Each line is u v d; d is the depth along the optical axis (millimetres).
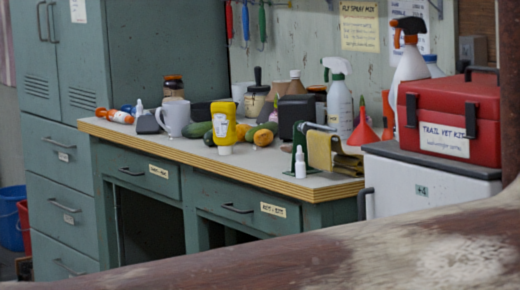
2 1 6204
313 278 1947
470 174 3003
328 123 4059
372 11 4148
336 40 4345
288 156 3841
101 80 4838
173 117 4232
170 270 1900
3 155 7403
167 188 4214
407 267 2012
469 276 2034
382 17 4108
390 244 2028
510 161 2804
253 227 3763
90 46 4882
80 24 4934
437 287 2007
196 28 4947
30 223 5706
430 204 3155
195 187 4043
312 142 3517
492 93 3013
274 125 4152
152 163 4285
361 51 4229
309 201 3438
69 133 5178
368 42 4189
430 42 3918
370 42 4180
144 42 4856
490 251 2079
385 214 3322
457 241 2071
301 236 2045
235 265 1922
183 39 4928
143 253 4962
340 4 4293
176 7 4898
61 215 5375
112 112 4603
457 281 2024
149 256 4975
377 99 4191
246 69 4884
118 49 4813
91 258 5172
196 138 4213
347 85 4326
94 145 4702
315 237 2034
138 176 4393
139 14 4834
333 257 1980
